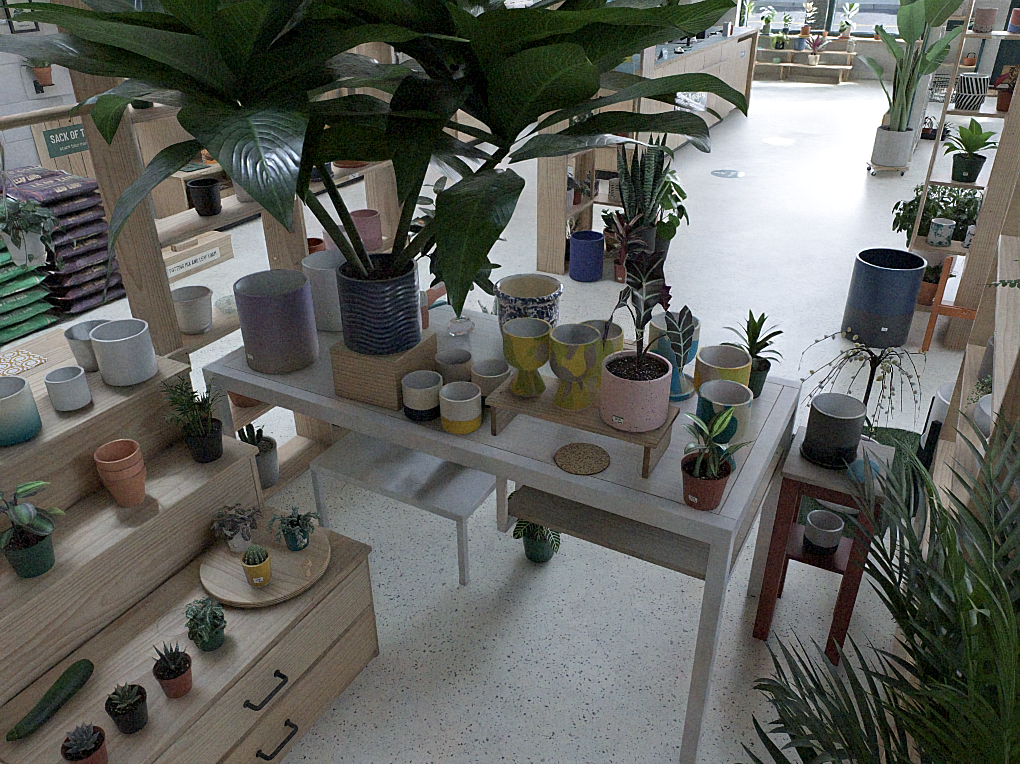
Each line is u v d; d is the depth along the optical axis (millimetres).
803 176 6854
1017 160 3498
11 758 1563
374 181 3276
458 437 1915
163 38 1314
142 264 2328
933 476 2428
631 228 4565
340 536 2138
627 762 1985
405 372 2011
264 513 2228
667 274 4878
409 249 1898
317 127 1705
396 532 2769
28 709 1663
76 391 1925
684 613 2422
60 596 1737
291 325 2146
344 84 1848
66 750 1512
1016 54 10760
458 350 2119
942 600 1194
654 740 2039
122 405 1987
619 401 1709
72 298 4360
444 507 2437
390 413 2017
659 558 1799
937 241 4203
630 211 4711
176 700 1679
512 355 1828
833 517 2218
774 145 7893
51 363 2299
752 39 9195
